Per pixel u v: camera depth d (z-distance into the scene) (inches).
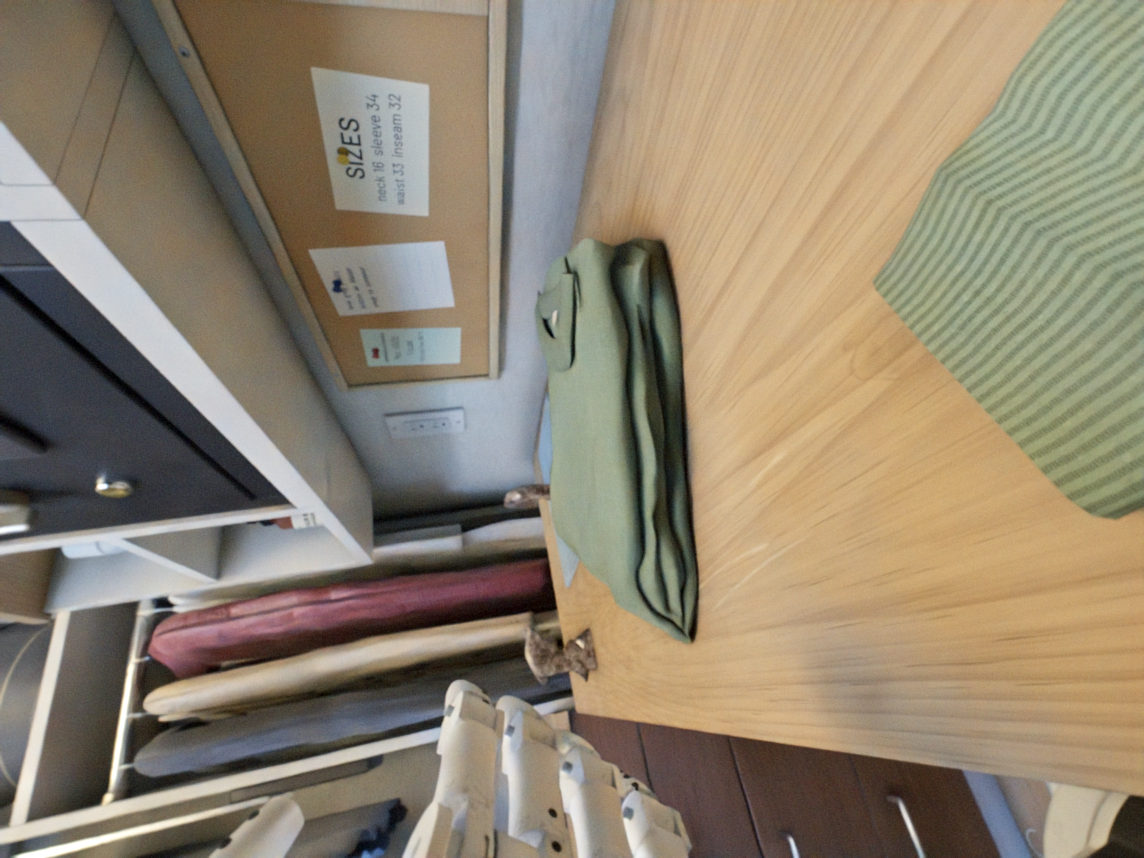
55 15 9.57
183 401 15.38
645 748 37.93
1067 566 4.62
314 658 31.95
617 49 13.50
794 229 7.63
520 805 4.81
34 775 32.56
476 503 45.26
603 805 5.29
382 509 42.04
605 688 23.36
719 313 9.99
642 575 12.26
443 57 13.49
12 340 11.91
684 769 37.70
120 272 10.85
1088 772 4.64
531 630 24.67
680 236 11.22
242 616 32.47
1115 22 3.54
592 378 12.09
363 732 32.82
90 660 38.25
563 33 13.86
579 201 18.58
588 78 15.03
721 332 9.99
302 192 16.02
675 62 10.56
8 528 17.13
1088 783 4.67
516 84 14.78
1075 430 4.04
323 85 13.49
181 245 13.30
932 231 5.03
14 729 34.30
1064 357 4.05
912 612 6.33
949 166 4.75
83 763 36.51
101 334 12.48
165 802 32.94
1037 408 4.27
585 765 5.77
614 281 11.71
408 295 20.81
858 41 6.16
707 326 10.50
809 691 8.54
